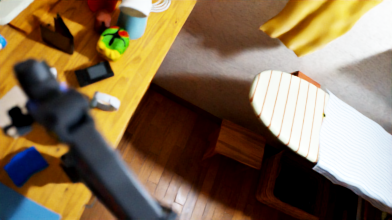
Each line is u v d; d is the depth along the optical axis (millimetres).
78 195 703
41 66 410
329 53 1141
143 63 945
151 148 1737
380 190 1126
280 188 1811
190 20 1281
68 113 374
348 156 1136
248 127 1886
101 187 389
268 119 1055
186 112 1933
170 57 1562
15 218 615
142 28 938
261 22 1147
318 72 1254
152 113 1838
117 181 399
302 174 2027
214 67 1499
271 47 1240
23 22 824
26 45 814
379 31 958
